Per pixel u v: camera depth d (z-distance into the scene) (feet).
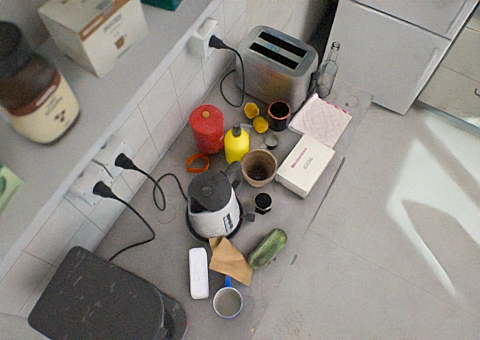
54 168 1.761
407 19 5.982
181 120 4.282
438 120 7.885
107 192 2.949
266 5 5.156
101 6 1.746
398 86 7.221
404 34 6.237
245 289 3.623
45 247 3.032
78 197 3.045
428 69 6.334
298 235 3.841
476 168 7.413
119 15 1.850
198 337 3.448
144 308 2.527
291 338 6.152
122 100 1.920
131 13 1.915
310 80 4.136
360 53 7.049
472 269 6.581
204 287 3.369
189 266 3.717
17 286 2.906
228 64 4.761
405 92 7.251
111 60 1.974
